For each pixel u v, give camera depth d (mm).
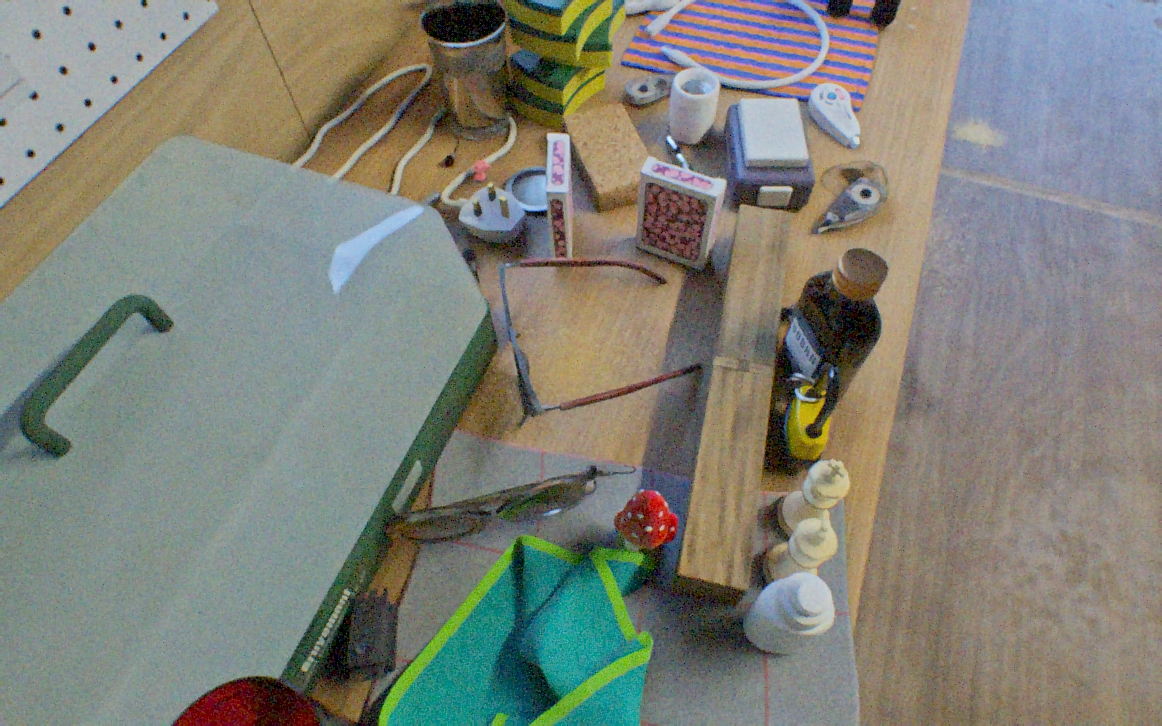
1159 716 1222
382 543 481
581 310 608
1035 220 1817
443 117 743
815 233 648
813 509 470
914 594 1338
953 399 1553
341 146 723
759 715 442
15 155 440
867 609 1326
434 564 495
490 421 555
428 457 511
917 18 814
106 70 478
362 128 737
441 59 646
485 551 500
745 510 466
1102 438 1496
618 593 473
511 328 552
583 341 591
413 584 488
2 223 468
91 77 470
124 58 487
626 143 674
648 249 638
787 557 459
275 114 671
